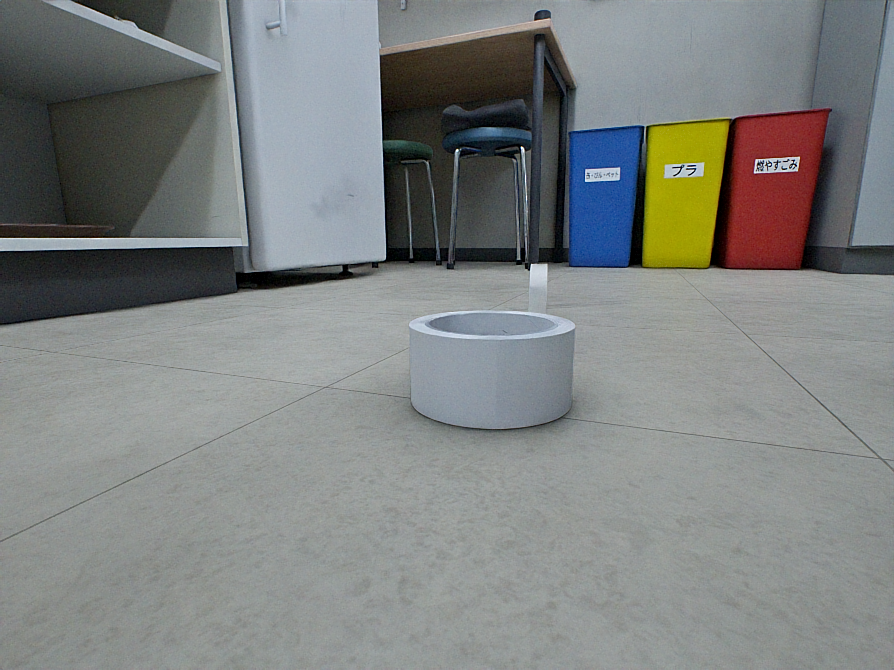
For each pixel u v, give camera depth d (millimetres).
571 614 126
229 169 856
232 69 893
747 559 147
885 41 1122
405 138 2152
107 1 888
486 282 1097
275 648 116
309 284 1083
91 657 114
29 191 986
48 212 1020
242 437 242
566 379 264
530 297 418
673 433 242
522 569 143
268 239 929
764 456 216
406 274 1372
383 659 113
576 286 989
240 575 142
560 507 176
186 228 922
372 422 260
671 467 206
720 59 1663
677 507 176
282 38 924
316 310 679
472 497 184
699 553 150
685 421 258
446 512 174
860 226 1204
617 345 442
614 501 180
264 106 893
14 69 801
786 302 722
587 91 1838
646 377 340
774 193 1397
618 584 137
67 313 651
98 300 687
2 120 937
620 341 459
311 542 157
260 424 259
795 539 157
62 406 290
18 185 968
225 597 133
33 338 496
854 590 134
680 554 150
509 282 1092
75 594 135
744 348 426
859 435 238
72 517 173
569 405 274
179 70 812
